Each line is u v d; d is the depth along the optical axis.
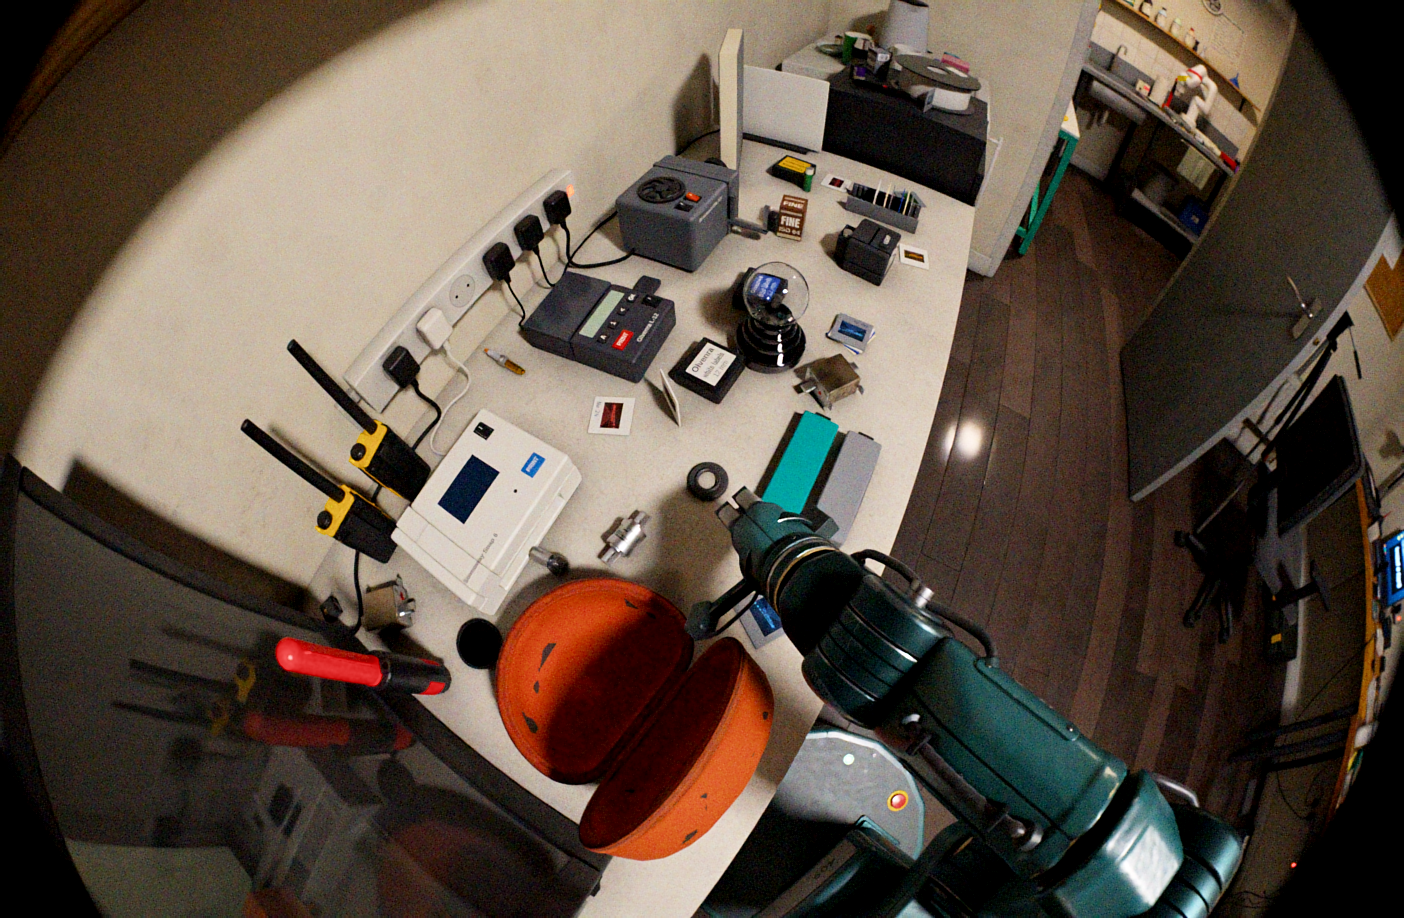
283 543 0.432
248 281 0.295
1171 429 1.039
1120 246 1.910
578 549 0.497
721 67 0.579
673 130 0.818
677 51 0.688
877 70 0.787
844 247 0.658
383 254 0.433
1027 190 1.319
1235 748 0.619
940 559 1.214
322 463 0.462
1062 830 0.096
